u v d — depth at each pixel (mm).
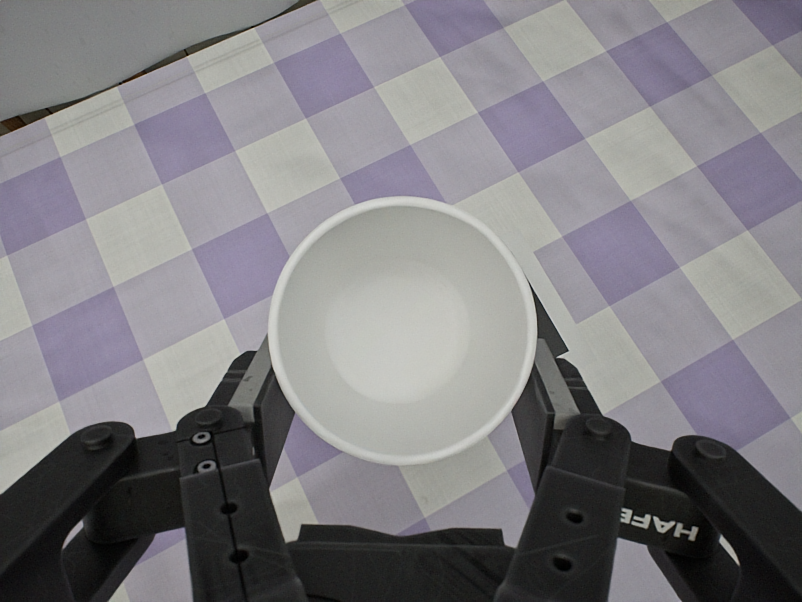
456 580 75
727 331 260
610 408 250
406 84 302
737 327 260
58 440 249
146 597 230
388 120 295
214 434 102
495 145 290
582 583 68
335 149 290
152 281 270
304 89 301
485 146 290
